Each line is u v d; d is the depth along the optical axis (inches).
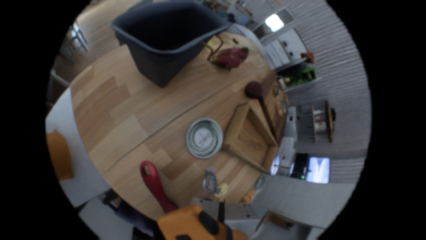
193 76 8.95
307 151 35.06
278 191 24.91
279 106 15.11
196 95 8.85
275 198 22.75
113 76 4.83
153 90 6.86
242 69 13.66
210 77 10.00
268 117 14.46
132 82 5.89
